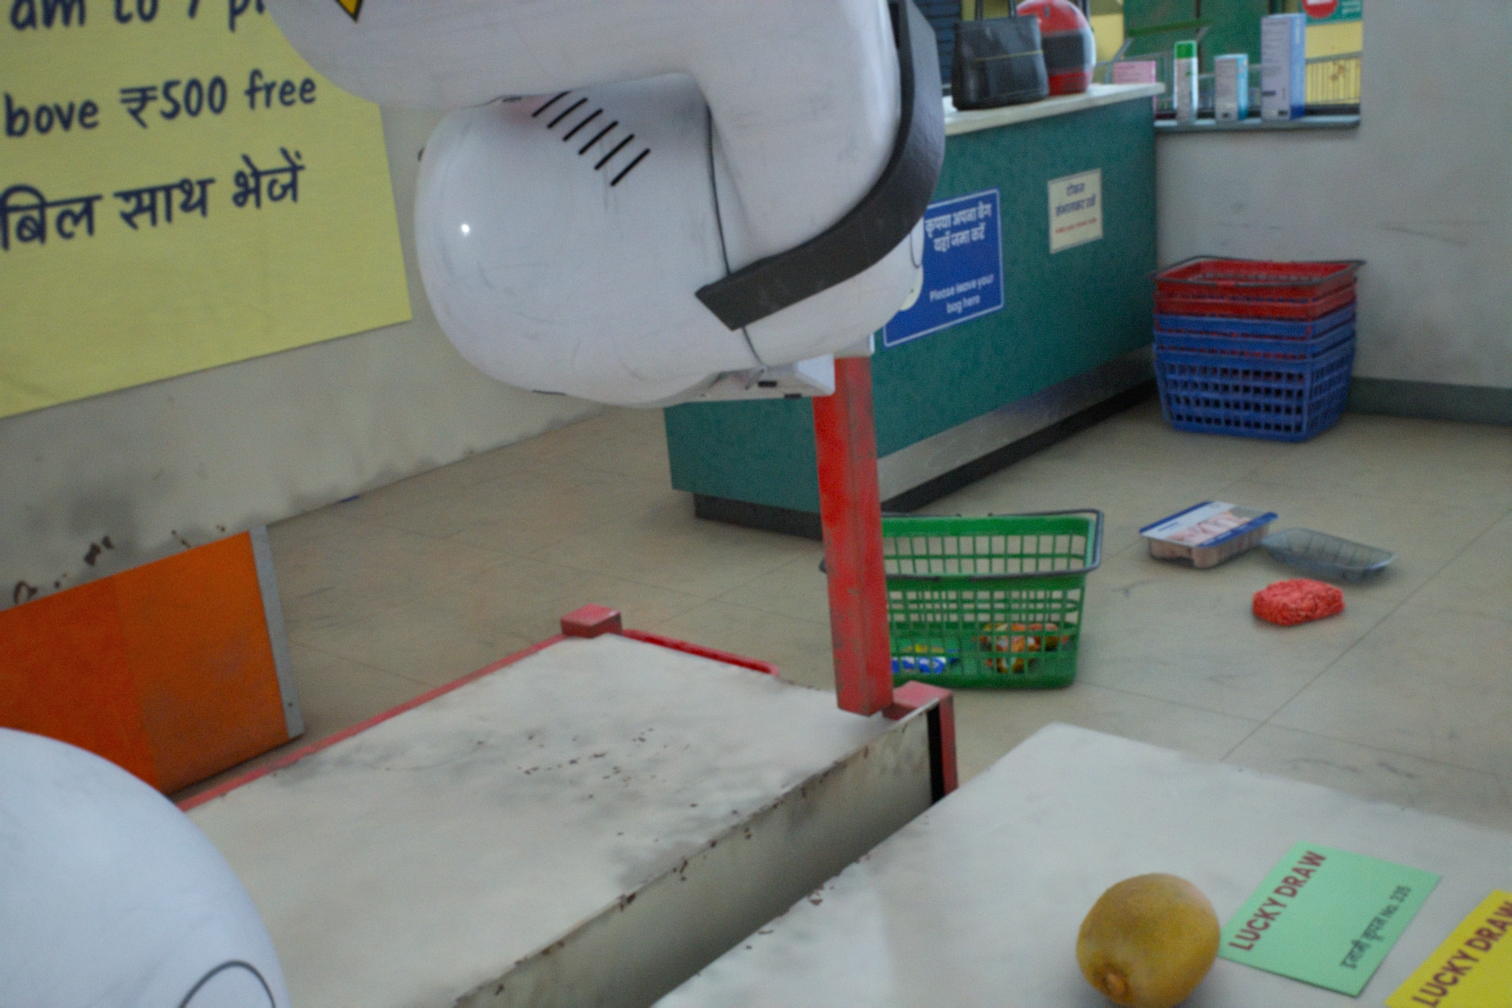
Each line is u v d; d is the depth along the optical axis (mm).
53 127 454
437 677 3043
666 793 753
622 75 328
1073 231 4121
